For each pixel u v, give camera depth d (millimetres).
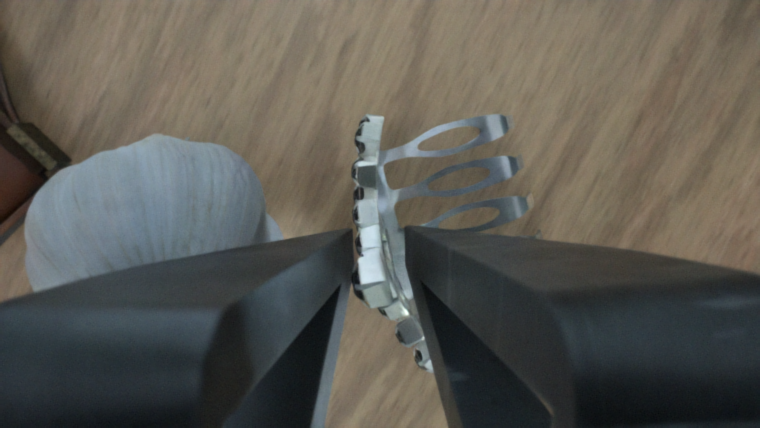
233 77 126
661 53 126
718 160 128
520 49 126
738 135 128
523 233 130
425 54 126
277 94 127
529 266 52
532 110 127
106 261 81
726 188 129
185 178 89
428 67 126
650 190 129
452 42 125
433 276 84
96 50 126
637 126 128
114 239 81
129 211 82
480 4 124
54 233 83
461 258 64
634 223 130
